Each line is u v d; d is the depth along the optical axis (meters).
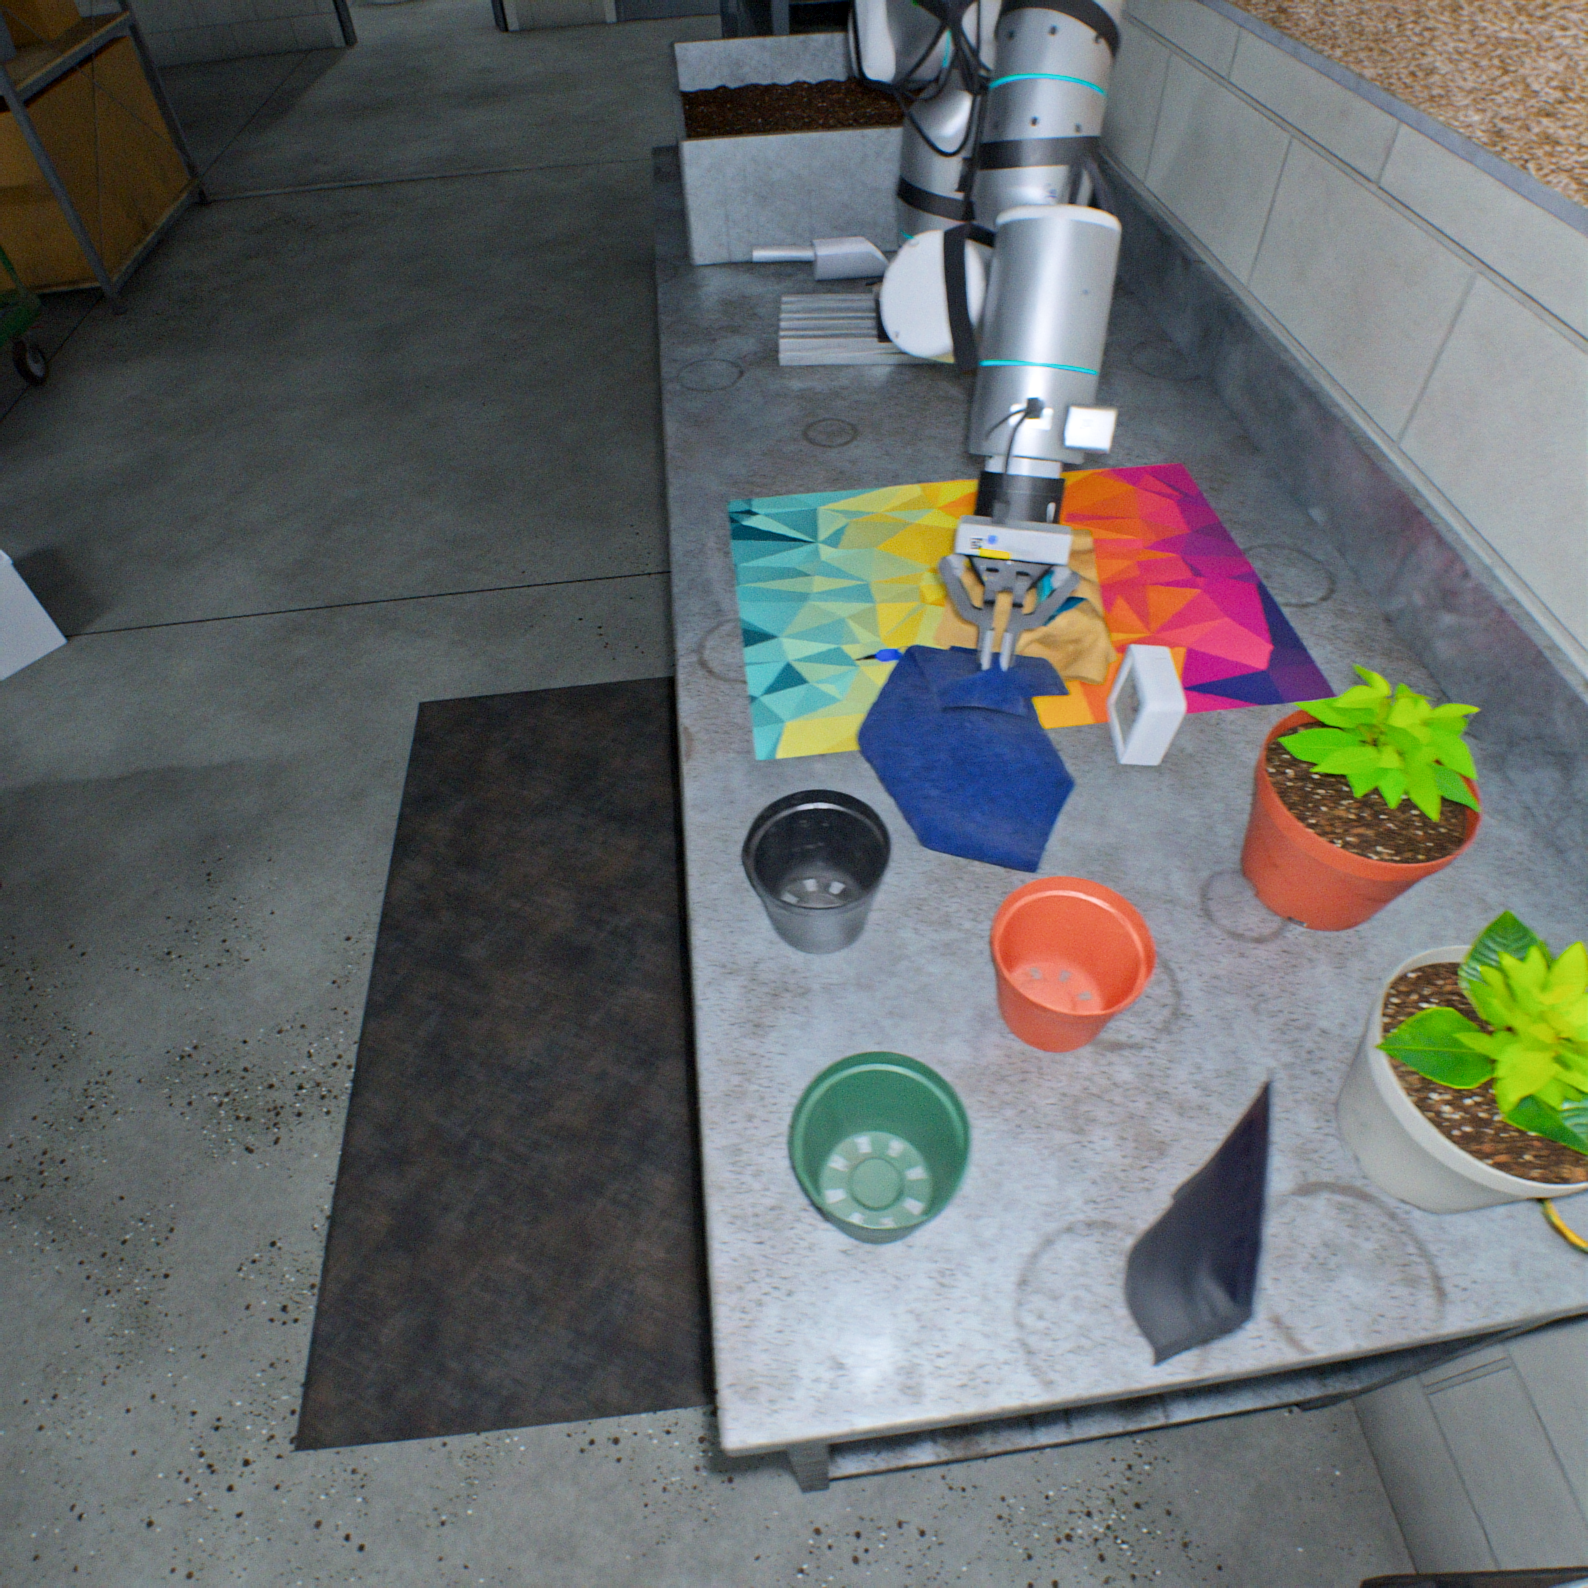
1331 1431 1.321
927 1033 0.765
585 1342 1.416
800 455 1.294
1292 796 0.761
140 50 4.038
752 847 0.784
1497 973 0.581
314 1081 1.697
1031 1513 1.275
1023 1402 0.602
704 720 0.987
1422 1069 0.587
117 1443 1.342
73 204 3.479
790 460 1.287
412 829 2.040
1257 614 1.069
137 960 1.862
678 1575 1.242
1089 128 0.836
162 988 1.822
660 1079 1.677
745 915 0.839
